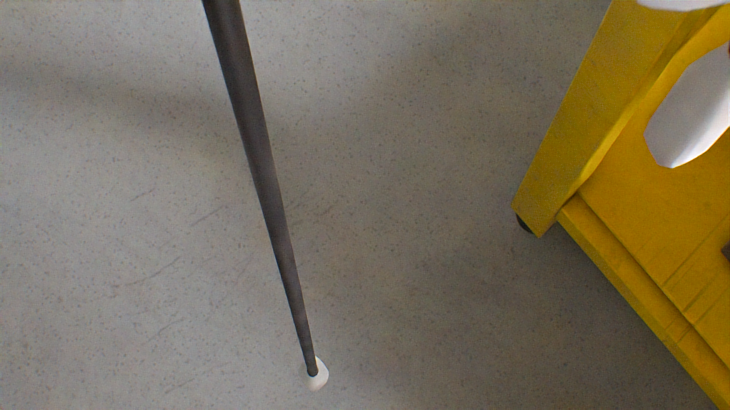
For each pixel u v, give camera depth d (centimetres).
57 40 122.5
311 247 119.2
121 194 119.9
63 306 117.9
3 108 121.2
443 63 122.5
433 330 118.0
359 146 121.0
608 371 117.5
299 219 119.7
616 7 70.6
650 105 106.4
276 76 122.1
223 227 119.4
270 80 122.0
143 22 122.9
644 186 105.1
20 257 118.7
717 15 107.9
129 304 118.0
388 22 123.2
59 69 122.0
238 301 118.2
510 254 119.3
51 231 119.2
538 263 119.2
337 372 117.2
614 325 118.3
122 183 120.1
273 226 32.2
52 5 123.1
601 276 119.1
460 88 122.1
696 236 104.4
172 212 119.6
